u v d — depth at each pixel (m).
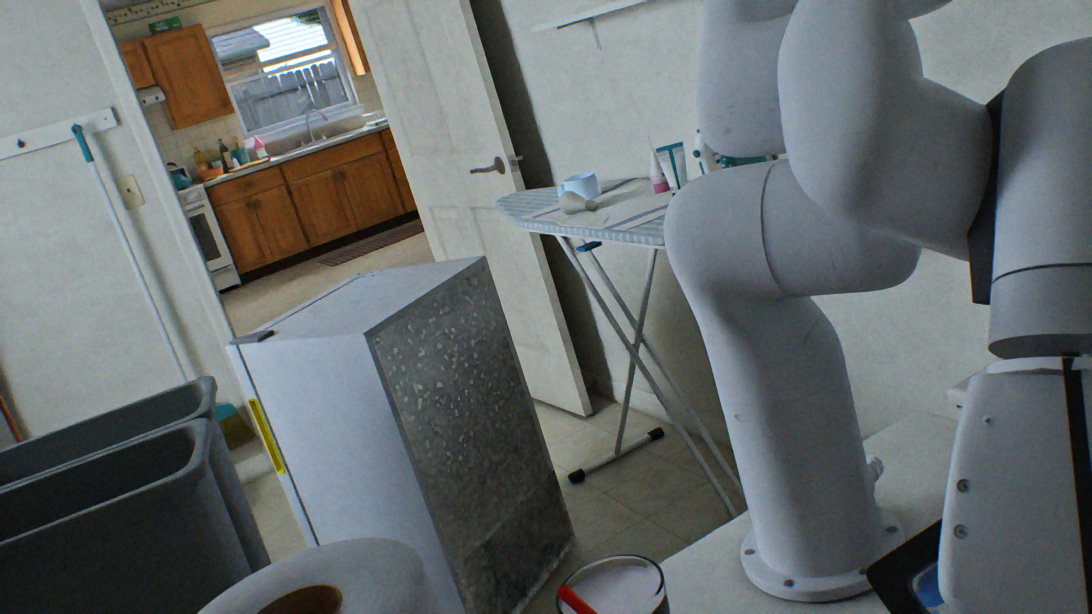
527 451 2.428
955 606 0.374
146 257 3.471
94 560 1.409
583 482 2.929
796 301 0.681
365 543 0.474
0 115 3.209
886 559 0.402
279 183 8.002
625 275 3.051
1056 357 0.363
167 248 3.501
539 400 3.670
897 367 2.108
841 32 0.446
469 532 2.204
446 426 2.172
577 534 2.647
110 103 3.360
